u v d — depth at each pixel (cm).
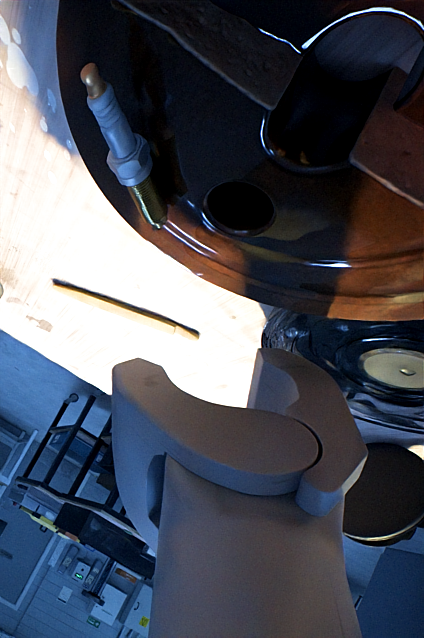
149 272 32.1
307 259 19.1
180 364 41.8
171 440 19.5
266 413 19.7
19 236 36.7
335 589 14.8
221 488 18.2
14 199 32.7
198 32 14.7
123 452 24.8
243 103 15.0
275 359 23.9
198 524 17.3
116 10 14.7
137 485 23.9
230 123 15.8
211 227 20.4
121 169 17.7
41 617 638.7
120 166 17.6
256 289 22.4
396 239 16.2
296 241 18.6
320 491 15.9
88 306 41.1
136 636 665.4
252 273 21.6
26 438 647.3
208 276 23.5
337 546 16.5
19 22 20.8
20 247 38.1
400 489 33.4
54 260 37.2
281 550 15.3
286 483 17.1
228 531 16.3
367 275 18.2
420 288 17.5
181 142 17.5
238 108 15.2
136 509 24.9
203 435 19.1
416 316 18.7
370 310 19.7
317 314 21.6
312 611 13.7
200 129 16.6
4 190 32.4
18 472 642.6
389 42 14.9
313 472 16.6
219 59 14.6
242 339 33.5
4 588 630.4
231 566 15.2
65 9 15.5
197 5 14.9
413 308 18.4
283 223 18.2
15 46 21.8
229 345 35.0
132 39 15.2
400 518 32.6
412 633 265.2
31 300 46.1
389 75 15.3
